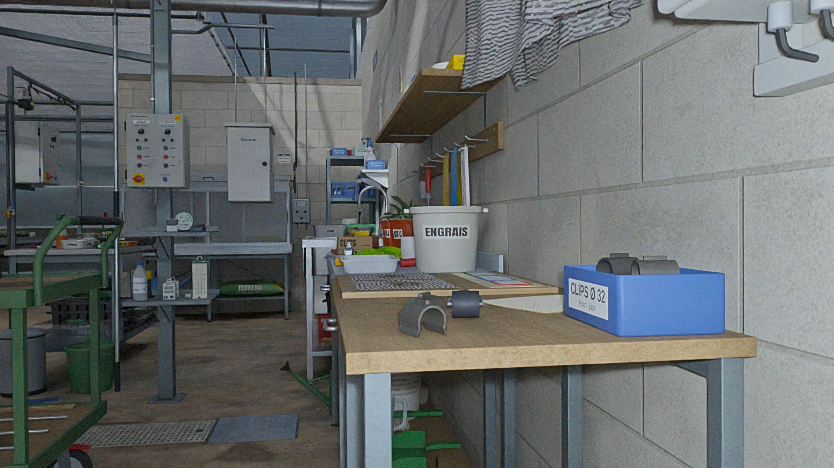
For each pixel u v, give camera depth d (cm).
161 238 367.3
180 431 314.0
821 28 68.8
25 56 685.1
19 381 186.3
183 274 725.7
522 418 171.6
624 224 113.4
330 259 262.6
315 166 754.3
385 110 503.5
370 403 71.8
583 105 130.3
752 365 80.3
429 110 235.2
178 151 352.2
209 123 735.7
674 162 97.4
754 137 79.5
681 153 95.5
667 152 99.3
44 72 755.4
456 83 190.4
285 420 331.1
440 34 278.7
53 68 739.1
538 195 157.4
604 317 82.1
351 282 143.0
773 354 76.6
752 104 79.8
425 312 84.3
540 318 94.6
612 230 118.1
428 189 282.3
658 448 102.8
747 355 77.6
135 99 723.2
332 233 483.8
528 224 165.1
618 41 115.0
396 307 108.6
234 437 306.8
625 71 112.5
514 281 139.7
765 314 77.9
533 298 119.3
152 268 727.9
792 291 73.4
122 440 301.5
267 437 306.2
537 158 157.8
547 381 152.5
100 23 576.8
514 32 137.3
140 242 477.5
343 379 164.0
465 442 239.1
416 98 212.6
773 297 76.5
